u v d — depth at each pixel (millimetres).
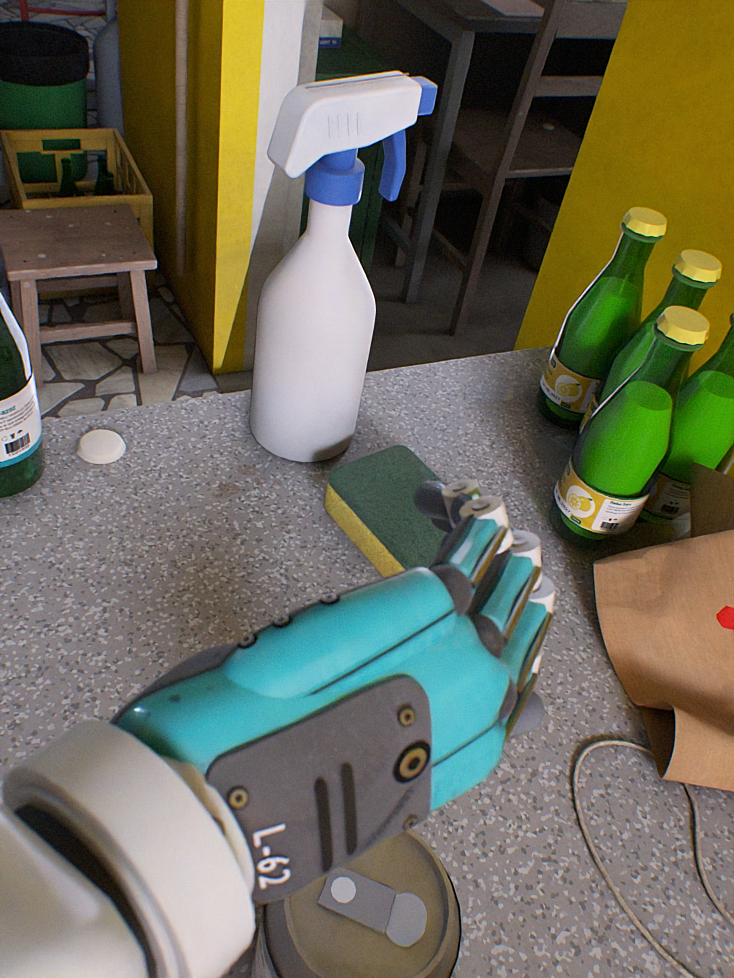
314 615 138
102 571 486
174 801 114
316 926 262
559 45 2589
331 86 434
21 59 2240
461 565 150
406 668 141
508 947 371
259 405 560
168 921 108
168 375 1962
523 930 377
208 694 130
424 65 2452
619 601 499
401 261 2488
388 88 442
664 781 442
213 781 123
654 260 648
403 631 139
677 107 601
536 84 1804
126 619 464
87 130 2227
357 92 433
